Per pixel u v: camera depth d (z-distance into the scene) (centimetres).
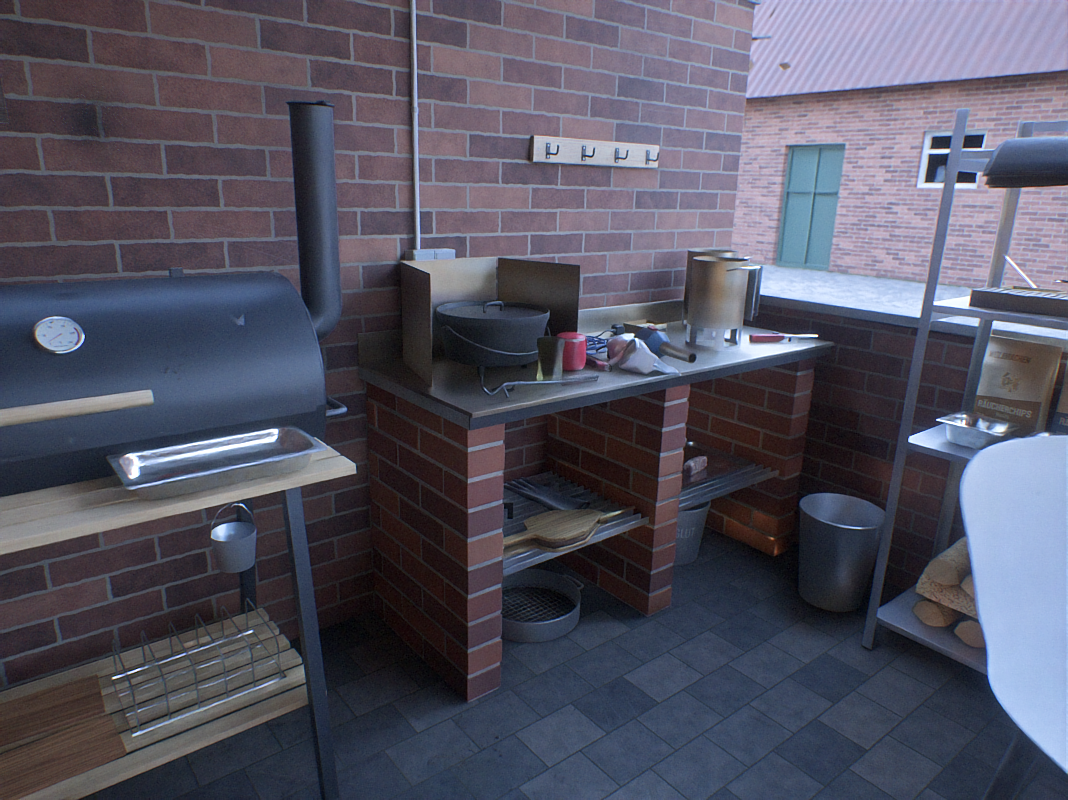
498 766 182.3
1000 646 113.2
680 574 276.0
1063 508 116.3
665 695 209.6
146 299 135.6
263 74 186.3
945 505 250.4
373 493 230.9
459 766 182.0
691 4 271.3
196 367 134.5
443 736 191.7
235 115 184.5
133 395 122.7
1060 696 107.1
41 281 167.7
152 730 155.5
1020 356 218.3
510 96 232.8
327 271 163.1
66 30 159.6
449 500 194.6
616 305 284.6
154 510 115.2
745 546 299.3
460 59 219.0
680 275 303.6
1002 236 225.1
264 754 184.1
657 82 270.1
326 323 166.0
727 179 307.5
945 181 194.1
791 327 289.3
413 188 219.6
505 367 219.7
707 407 304.9
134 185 174.5
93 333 126.8
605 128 260.0
